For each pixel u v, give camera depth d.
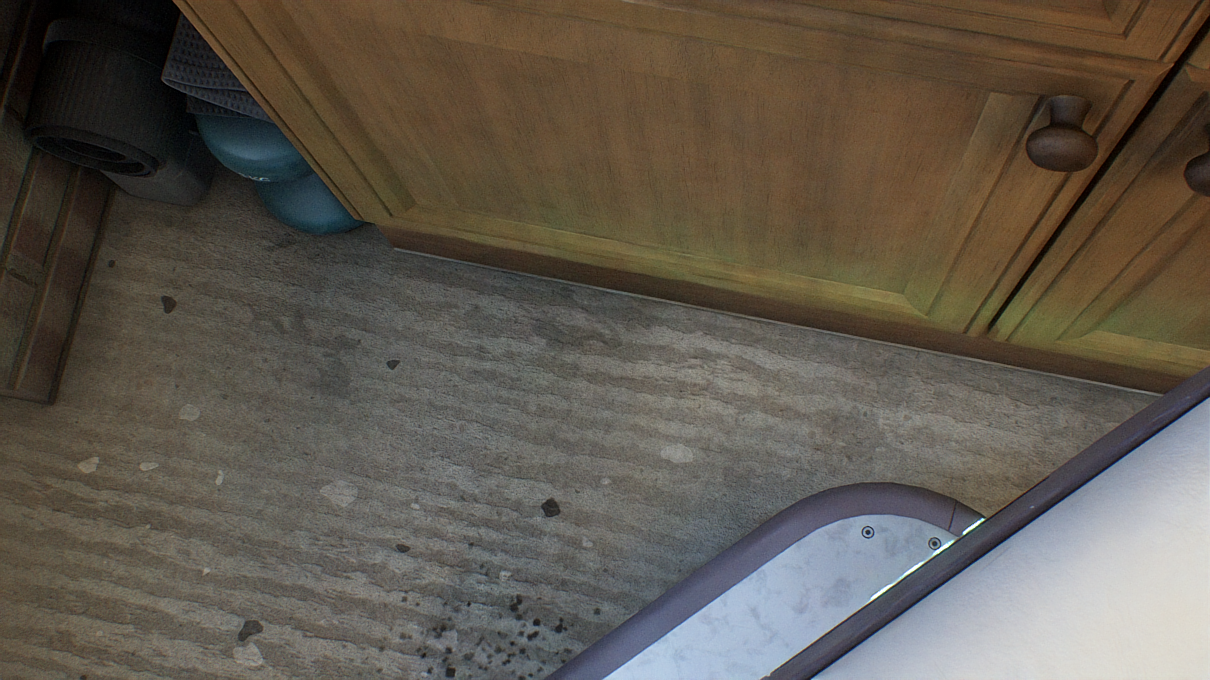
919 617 0.159
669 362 1.404
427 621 1.373
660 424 1.393
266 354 1.433
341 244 1.449
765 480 1.376
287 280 1.446
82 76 1.232
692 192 1.012
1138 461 0.161
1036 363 1.346
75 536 1.412
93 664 1.387
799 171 0.926
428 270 1.438
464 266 1.436
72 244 1.410
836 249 1.069
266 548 1.396
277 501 1.404
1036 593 0.152
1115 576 0.150
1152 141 0.771
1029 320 1.137
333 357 1.428
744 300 1.347
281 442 1.415
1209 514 0.150
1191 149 0.767
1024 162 0.830
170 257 1.459
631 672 1.093
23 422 1.437
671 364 1.403
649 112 0.882
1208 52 0.669
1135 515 0.153
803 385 1.390
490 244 1.263
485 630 1.367
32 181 1.323
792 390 1.390
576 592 1.368
